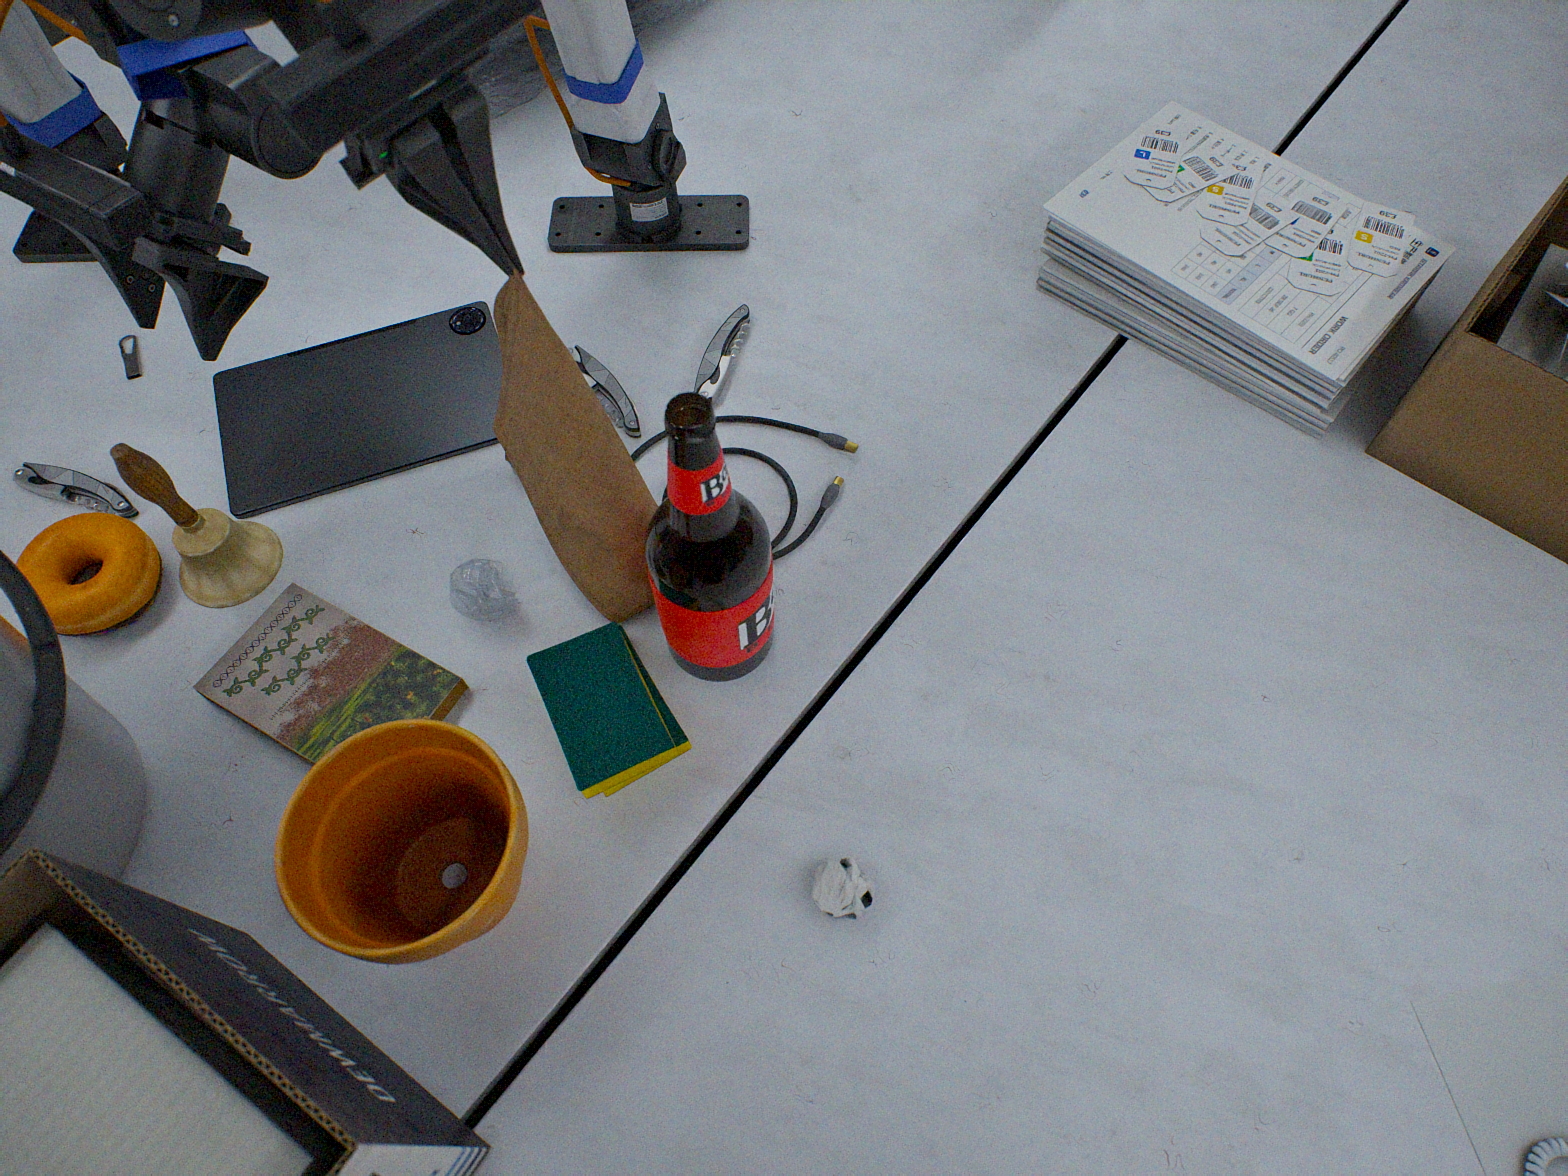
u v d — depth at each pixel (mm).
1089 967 680
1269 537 844
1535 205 1036
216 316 753
